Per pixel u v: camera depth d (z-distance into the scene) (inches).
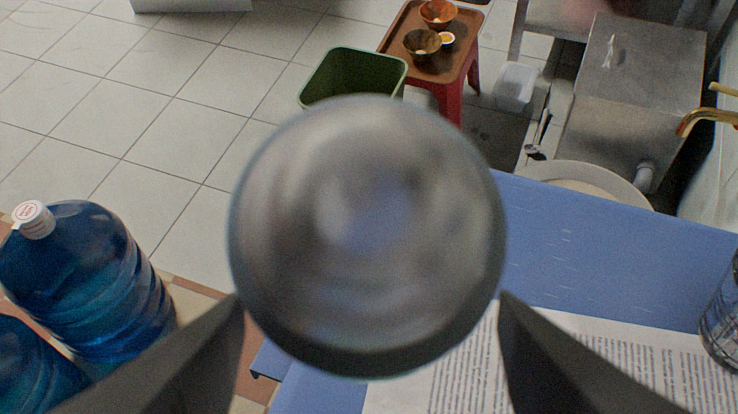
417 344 3.31
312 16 89.55
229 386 4.44
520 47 78.08
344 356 3.30
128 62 84.79
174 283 62.34
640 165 62.53
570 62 80.69
